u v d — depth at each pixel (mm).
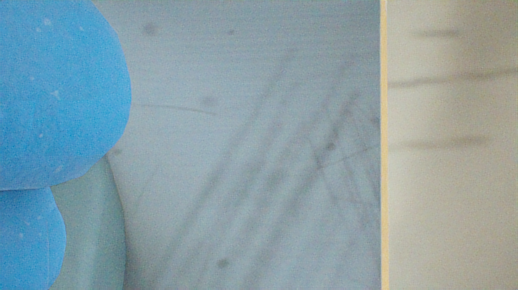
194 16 370
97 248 298
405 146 497
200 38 365
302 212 331
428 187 514
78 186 304
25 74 101
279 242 327
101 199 304
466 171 506
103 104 104
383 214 342
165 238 331
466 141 493
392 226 532
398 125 489
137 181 341
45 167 104
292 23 365
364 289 317
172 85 357
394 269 553
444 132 490
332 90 351
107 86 105
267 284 321
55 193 303
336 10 366
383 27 384
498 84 471
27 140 102
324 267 322
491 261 546
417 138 493
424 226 531
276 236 328
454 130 489
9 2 102
